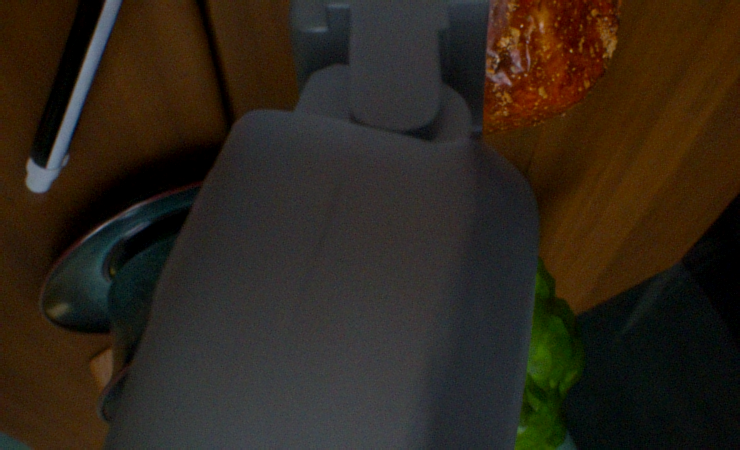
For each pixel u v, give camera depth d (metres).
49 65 0.237
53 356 0.395
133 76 0.258
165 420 0.076
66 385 0.430
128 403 0.079
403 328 0.078
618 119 0.496
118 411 0.080
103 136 0.275
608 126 0.497
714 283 1.006
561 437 0.484
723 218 1.029
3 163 0.263
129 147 0.287
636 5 0.383
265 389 0.075
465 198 0.086
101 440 0.529
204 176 0.326
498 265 0.088
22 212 0.289
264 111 0.095
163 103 0.276
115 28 0.238
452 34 0.116
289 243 0.083
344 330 0.078
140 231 0.319
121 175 0.299
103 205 0.309
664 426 1.247
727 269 1.014
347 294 0.080
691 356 1.085
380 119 0.096
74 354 0.404
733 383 1.021
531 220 0.100
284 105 0.312
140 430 0.076
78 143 0.272
